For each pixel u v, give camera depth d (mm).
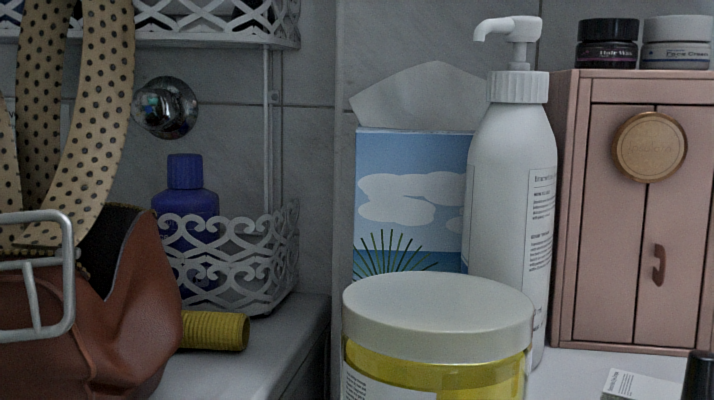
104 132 465
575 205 402
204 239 610
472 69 558
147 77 703
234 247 718
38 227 404
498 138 354
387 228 439
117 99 478
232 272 594
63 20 503
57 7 504
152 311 431
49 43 502
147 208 728
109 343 405
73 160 447
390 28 565
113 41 485
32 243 389
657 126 378
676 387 358
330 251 700
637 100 388
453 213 437
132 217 493
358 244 441
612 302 409
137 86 707
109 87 478
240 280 703
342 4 568
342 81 579
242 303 600
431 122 484
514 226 353
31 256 377
